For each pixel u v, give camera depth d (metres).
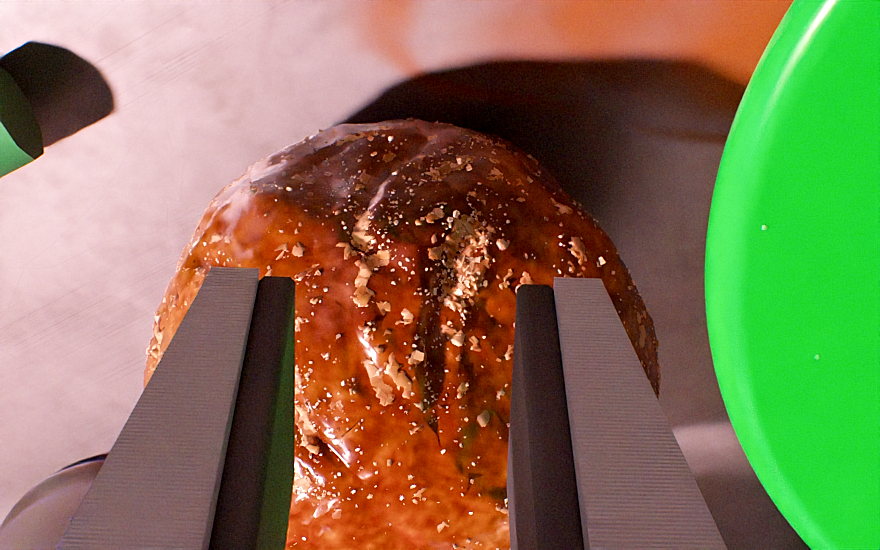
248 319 0.109
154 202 0.318
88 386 0.342
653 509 0.091
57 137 0.311
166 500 0.090
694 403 0.336
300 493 0.261
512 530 0.112
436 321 0.264
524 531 0.101
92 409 0.345
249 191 0.274
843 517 0.256
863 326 0.240
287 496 0.114
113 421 0.346
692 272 0.320
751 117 0.221
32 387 0.343
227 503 0.093
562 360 0.108
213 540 0.090
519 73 0.300
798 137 0.221
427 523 0.262
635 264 0.319
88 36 0.300
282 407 0.107
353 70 0.301
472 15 0.294
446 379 0.263
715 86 0.298
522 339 0.110
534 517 0.094
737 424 0.249
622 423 0.099
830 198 0.228
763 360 0.241
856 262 0.234
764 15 0.290
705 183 0.309
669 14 0.292
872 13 0.211
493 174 0.274
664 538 0.089
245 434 0.099
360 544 0.263
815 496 0.254
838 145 0.223
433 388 0.262
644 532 0.089
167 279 0.327
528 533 0.098
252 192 0.273
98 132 0.310
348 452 0.259
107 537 0.087
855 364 0.243
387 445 0.259
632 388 0.103
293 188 0.273
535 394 0.104
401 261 0.262
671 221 0.314
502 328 0.267
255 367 0.105
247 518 0.092
